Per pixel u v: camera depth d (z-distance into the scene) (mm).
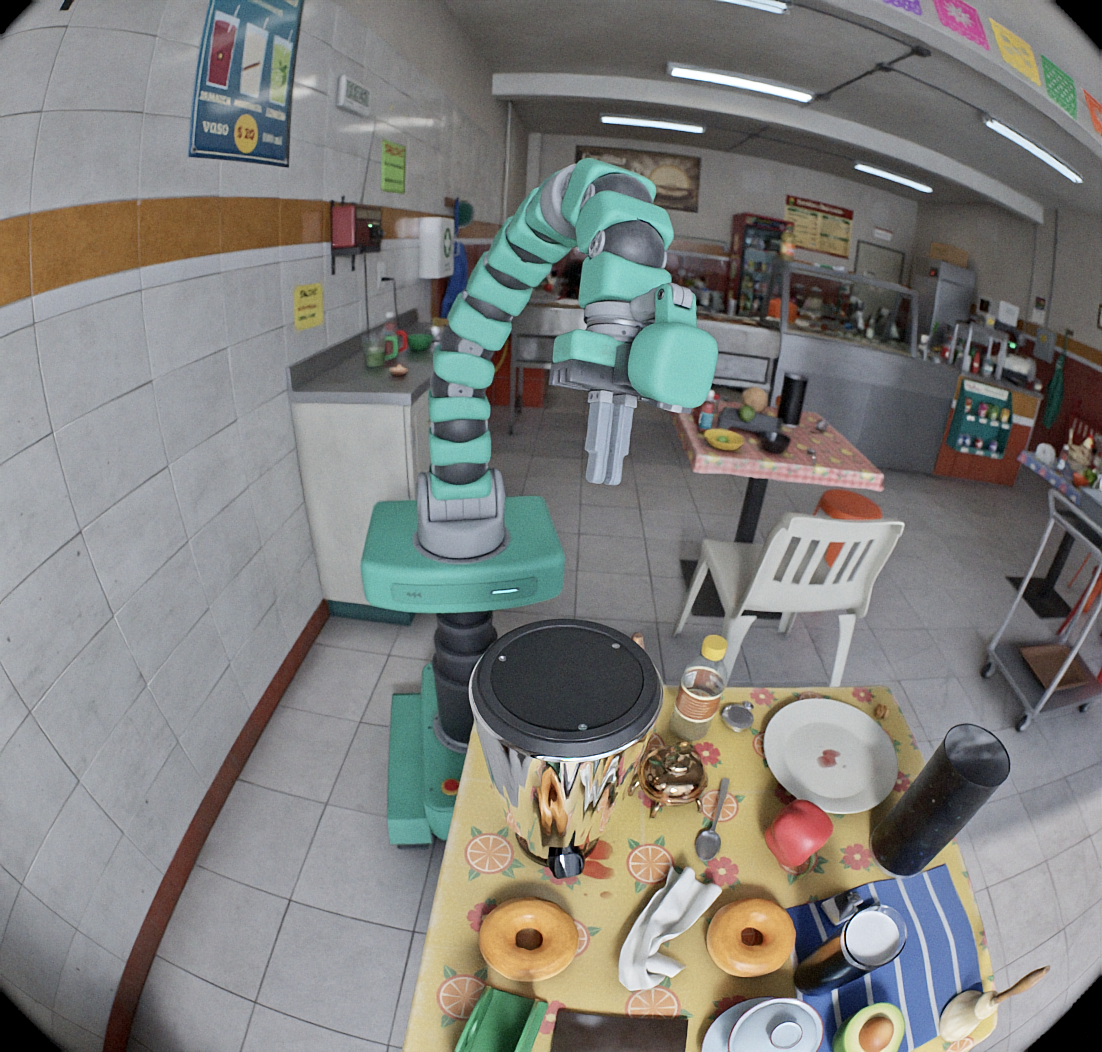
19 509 619
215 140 941
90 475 804
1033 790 1188
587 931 470
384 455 1681
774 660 1923
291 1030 696
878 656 1919
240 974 795
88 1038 303
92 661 806
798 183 6353
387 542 1010
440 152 2755
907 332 6077
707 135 5479
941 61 1677
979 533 2903
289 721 1559
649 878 530
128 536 931
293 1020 723
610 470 498
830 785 626
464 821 595
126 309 832
